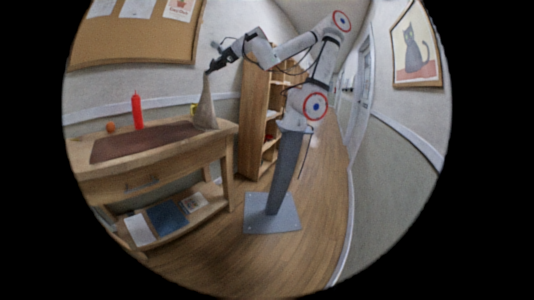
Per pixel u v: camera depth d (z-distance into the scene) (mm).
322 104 437
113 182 131
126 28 268
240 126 1246
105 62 216
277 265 278
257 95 1089
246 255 378
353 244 215
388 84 654
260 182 1236
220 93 979
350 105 2348
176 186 695
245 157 1269
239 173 1359
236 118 1231
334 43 401
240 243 487
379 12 522
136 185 219
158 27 439
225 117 1094
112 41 220
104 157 136
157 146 327
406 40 255
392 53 499
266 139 1352
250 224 678
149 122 501
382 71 777
